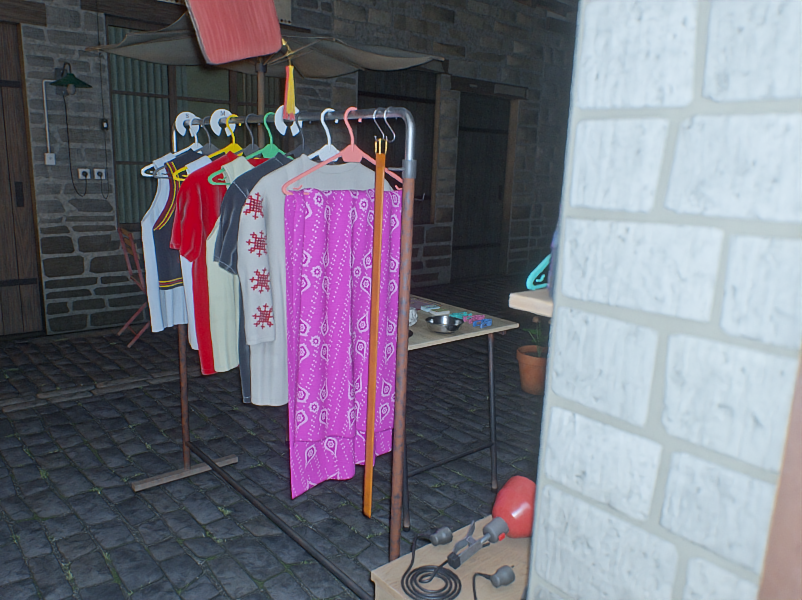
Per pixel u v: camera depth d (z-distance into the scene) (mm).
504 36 7402
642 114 728
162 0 4936
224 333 1942
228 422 3414
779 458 656
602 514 827
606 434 808
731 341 681
